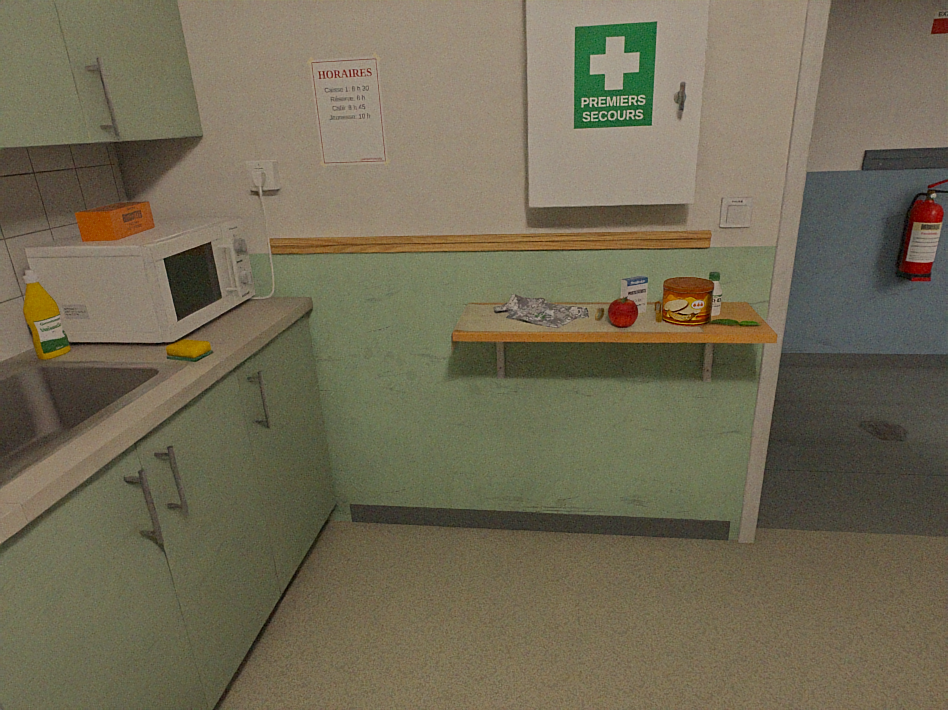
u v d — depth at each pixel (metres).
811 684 1.619
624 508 2.185
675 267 1.856
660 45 1.512
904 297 3.375
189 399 1.368
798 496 2.395
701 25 1.485
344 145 1.855
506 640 1.797
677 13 1.483
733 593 1.933
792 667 1.670
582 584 1.997
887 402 3.105
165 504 1.323
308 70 1.793
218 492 1.524
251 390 1.680
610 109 1.578
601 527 2.219
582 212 1.835
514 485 2.211
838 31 2.973
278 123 1.860
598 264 1.884
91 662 1.119
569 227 1.856
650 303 1.889
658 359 1.968
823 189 3.233
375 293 2.016
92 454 1.089
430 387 2.114
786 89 1.648
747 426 2.010
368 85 1.784
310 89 1.812
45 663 1.020
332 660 1.756
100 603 1.140
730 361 1.939
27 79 1.262
